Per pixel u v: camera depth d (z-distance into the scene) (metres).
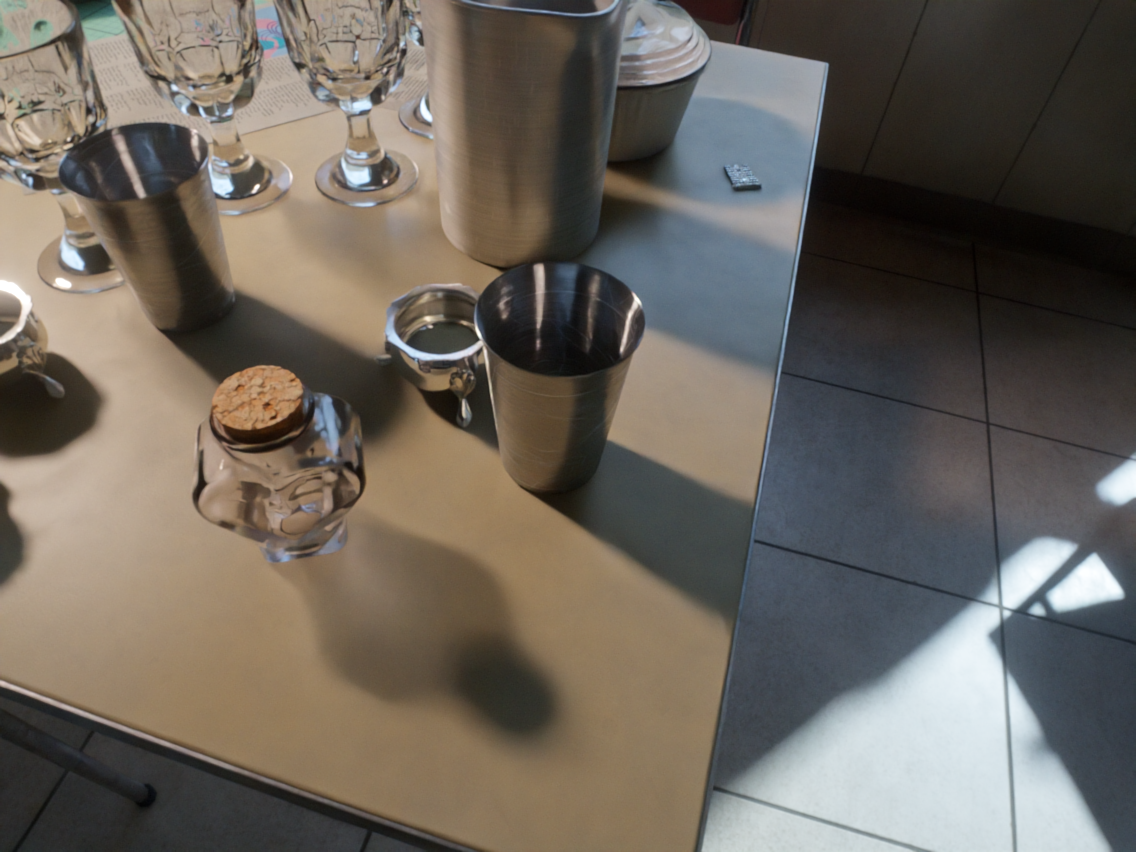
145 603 0.350
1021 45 1.518
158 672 0.331
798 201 0.581
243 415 0.302
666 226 0.552
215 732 0.317
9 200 0.530
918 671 1.150
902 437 1.439
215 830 0.962
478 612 0.358
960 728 1.098
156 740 0.314
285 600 0.356
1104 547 1.309
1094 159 1.634
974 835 1.008
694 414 0.441
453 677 0.338
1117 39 1.461
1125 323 1.688
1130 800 1.045
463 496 0.397
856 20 1.572
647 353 0.470
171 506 0.383
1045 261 1.813
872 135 1.735
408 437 0.419
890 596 1.227
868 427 1.450
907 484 1.371
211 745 0.313
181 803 0.979
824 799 1.028
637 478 0.411
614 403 0.359
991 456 1.423
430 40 0.422
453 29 0.401
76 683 0.325
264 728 0.319
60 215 0.523
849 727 1.091
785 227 0.559
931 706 1.117
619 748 0.322
